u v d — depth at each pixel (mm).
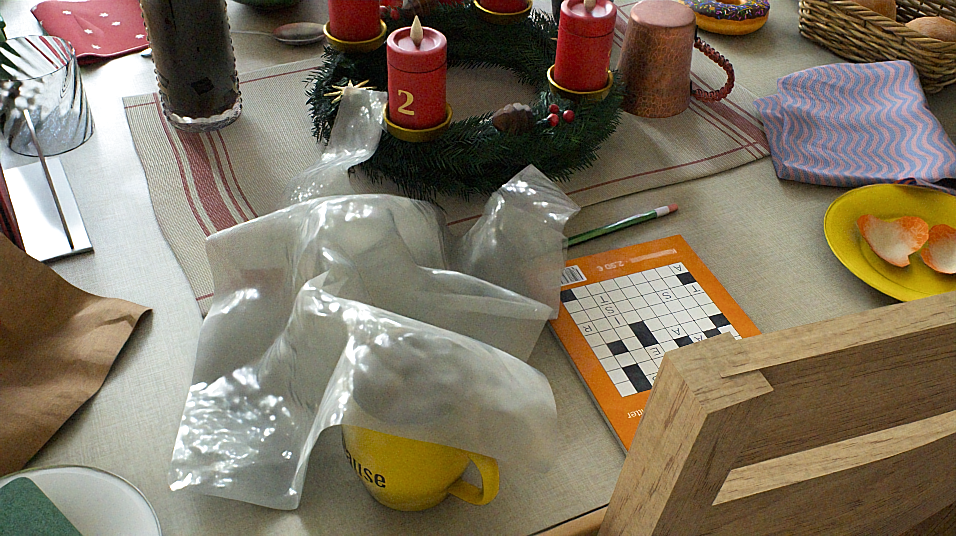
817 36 1041
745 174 863
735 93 964
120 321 686
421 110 756
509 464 613
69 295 709
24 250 726
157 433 622
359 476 561
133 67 969
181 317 703
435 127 767
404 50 726
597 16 787
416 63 727
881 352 424
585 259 756
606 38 791
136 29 1026
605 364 672
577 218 806
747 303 734
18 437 600
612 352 681
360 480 572
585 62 801
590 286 733
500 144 787
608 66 820
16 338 674
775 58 1026
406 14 936
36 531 516
